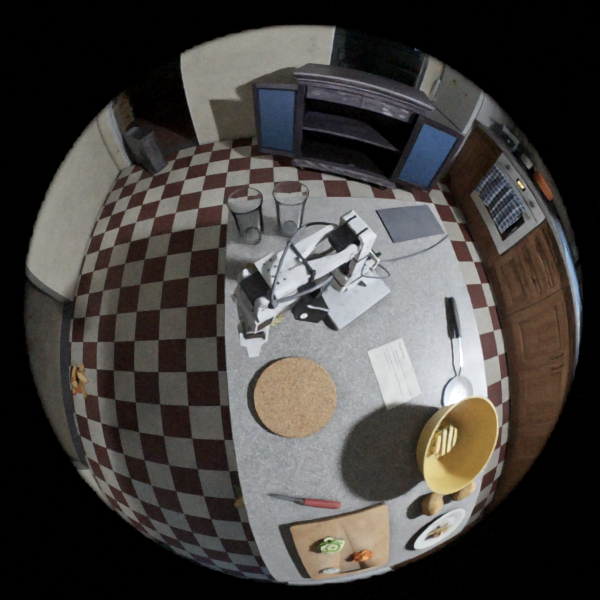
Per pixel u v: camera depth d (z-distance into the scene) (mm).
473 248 1598
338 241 288
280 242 584
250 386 470
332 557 305
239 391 465
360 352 507
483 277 1514
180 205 1558
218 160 1741
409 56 1506
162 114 2212
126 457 955
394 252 596
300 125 1241
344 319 511
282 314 492
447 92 1053
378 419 460
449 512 342
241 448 425
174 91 2691
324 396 461
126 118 1990
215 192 1607
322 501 382
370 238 283
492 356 1308
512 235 1093
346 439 444
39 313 1158
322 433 446
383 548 311
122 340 1209
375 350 508
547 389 753
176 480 963
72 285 1239
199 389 1165
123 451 967
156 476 949
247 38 680
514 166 851
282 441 437
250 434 437
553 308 789
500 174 982
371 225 620
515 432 1029
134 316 1266
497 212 1139
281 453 428
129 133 1289
